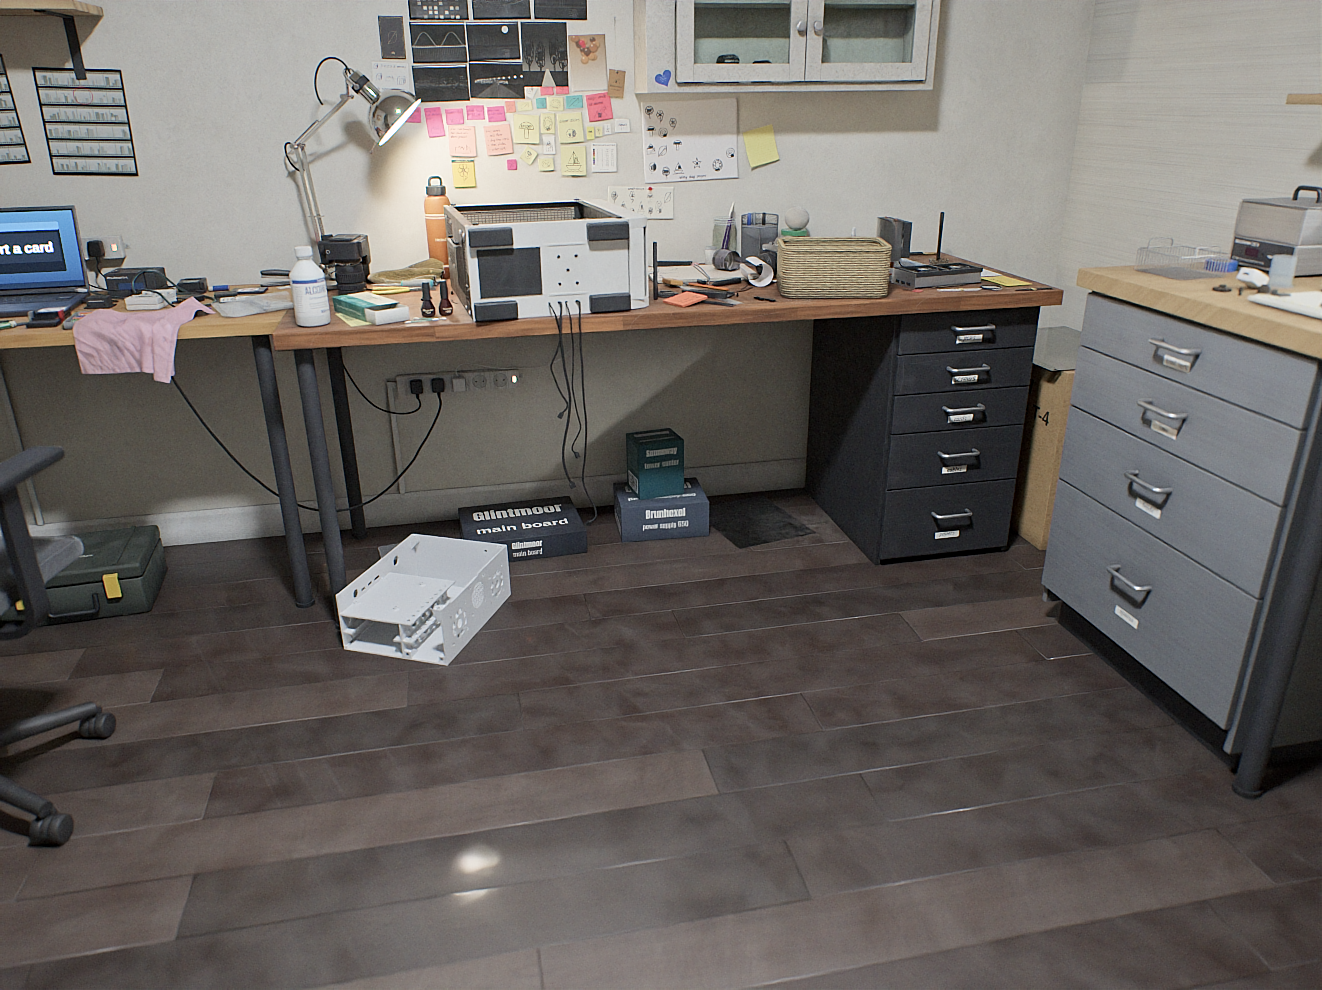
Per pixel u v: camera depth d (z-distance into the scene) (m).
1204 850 1.677
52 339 2.115
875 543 2.672
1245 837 1.704
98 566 2.422
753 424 3.121
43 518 2.763
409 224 2.678
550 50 2.587
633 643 2.326
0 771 1.907
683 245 2.858
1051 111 2.939
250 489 2.860
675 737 1.985
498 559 2.461
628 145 2.720
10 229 2.401
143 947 1.508
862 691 2.130
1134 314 1.943
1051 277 3.147
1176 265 2.071
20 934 1.535
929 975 1.446
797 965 1.465
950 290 2.430
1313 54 2.157
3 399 2.615
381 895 1.601
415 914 1.564
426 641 2.335
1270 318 1.611
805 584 2.594
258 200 2.576
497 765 1.908
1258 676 1.760
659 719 2.043
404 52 2.515
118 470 2.761
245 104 2.487
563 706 2.089
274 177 2.564
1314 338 1.525
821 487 3.043
